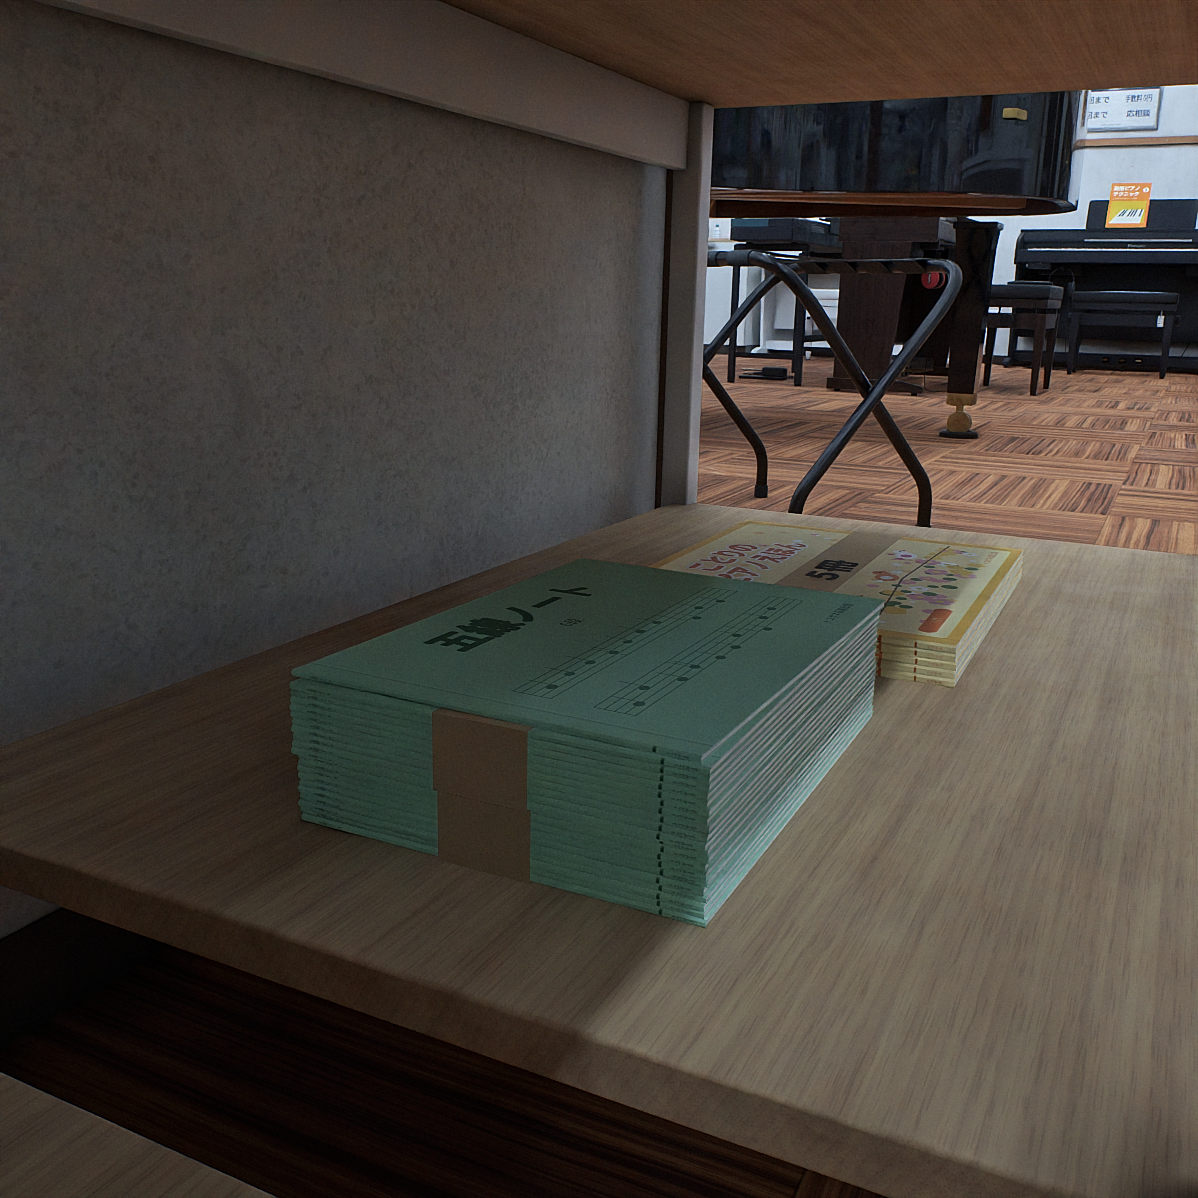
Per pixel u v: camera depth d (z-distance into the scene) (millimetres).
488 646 501
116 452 632
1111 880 442
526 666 475
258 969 400
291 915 403
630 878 411
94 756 535
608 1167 540
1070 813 500
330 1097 583
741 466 2814
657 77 1010
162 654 680
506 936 394
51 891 443
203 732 567
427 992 367
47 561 602
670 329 1187
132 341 632
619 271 1144
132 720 580
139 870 432
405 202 829
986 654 724
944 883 437
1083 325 7597
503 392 980
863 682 579
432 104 783
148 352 643
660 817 397
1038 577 933
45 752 538
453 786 431
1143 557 1018
